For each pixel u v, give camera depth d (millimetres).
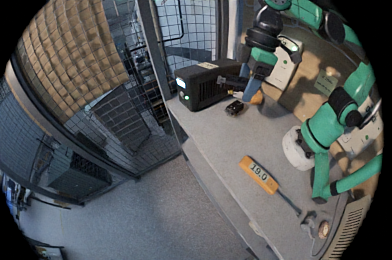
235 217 414
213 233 693
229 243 603
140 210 869
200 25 530
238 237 549
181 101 379
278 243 98
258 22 69
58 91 209
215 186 535
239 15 263
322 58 100
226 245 595
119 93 792
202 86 291
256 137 275
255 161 233
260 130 288
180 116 359
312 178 160
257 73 123
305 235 76
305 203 130
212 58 666
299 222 108
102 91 371
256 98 335
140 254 554
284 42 176
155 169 1157
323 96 161
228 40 455
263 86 401
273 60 94
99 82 335
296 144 192
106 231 668
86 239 514
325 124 103
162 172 1129
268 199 171
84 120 1065
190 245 637
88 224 669
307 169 171
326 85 133
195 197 933
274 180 179
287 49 83
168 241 669
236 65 299
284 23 140
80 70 243
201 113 358
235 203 461
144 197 959
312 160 154
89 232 599
